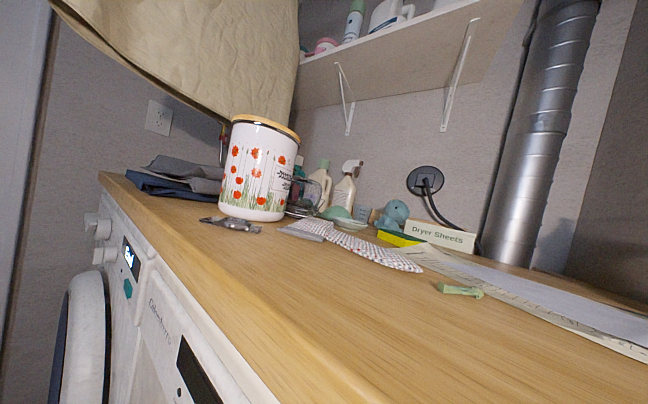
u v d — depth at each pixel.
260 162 0.244
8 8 0.380
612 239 0.351
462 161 0.572
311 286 0.106
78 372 0.264
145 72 0.310
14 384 0.479
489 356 0.078
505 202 0.448
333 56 0.589
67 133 0.471
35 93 0.421
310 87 0.780
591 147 0.433
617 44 0.425
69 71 0.455
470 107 0.573
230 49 0.377
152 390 0.177
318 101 0.877
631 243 0.321
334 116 0.871
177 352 0.140
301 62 0.654
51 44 0.437
